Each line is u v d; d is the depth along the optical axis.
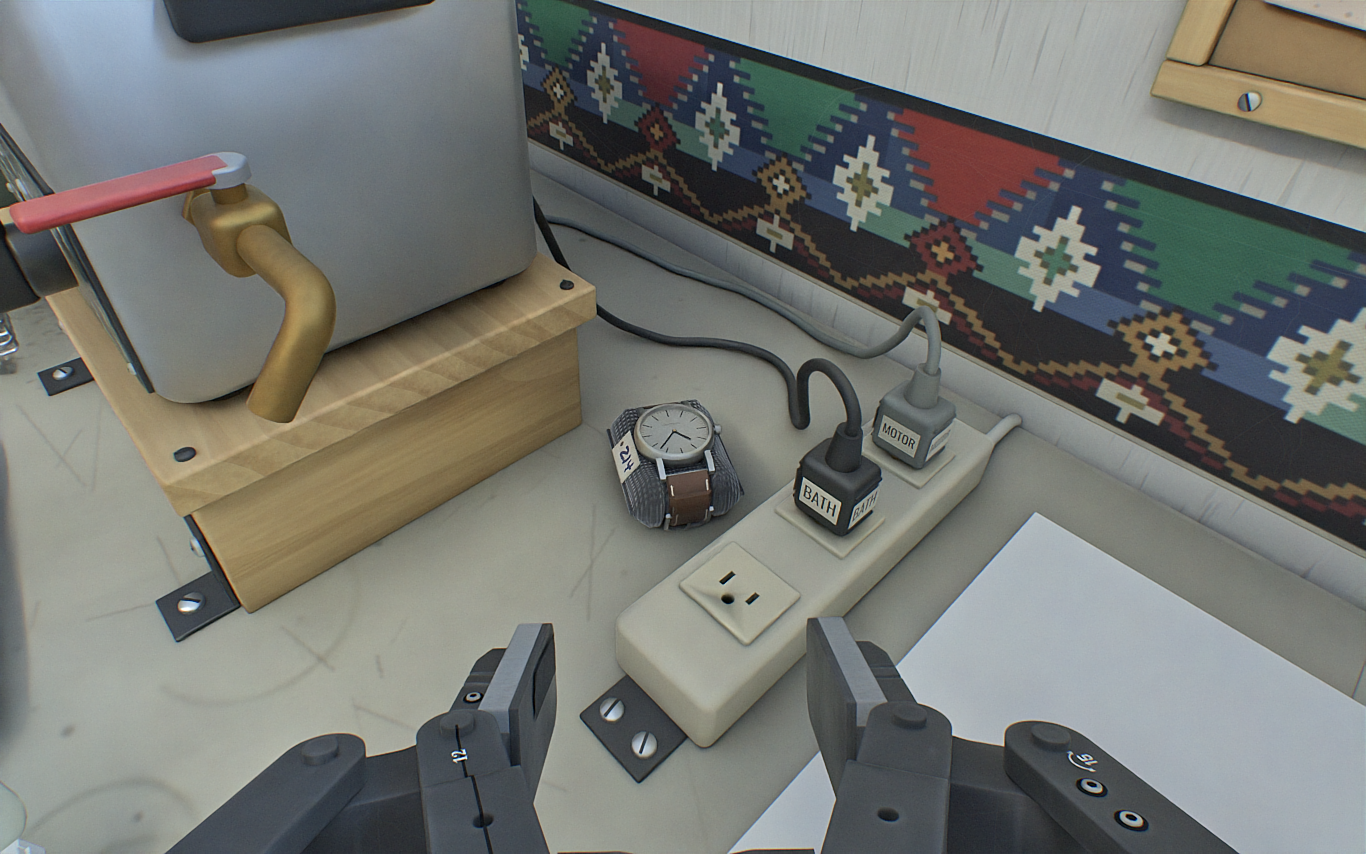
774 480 0.390
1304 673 0.310
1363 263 0.292
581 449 0.404
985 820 0.108
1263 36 0.277
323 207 0.268
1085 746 0.108
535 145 0.669
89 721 0.287
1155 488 0.390
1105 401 0.390
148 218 0.232
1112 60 0.324
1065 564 0.349
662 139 0.547
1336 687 0.308
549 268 0.371
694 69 0.497
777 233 0.505
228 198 0.221
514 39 0.291
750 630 0.283
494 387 0.358
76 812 0.263
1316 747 0.286
